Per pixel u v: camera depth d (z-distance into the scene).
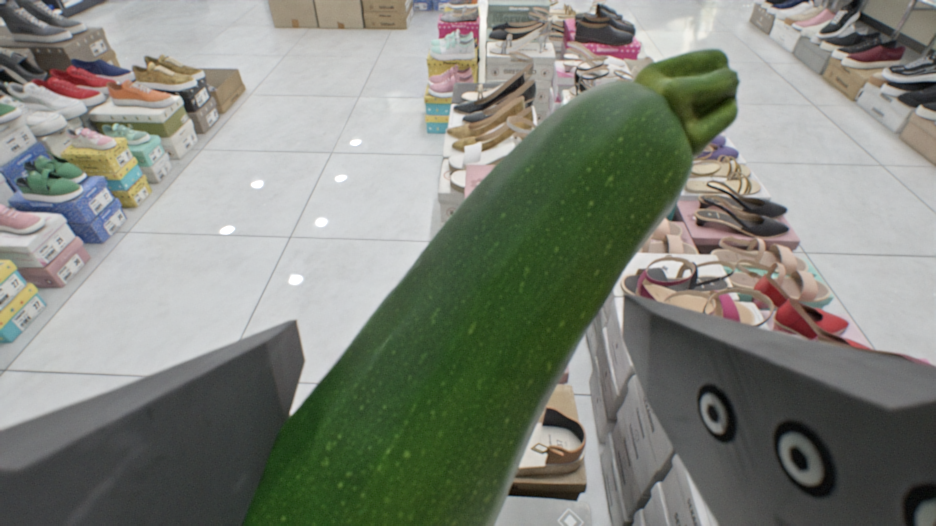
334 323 1.414
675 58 0.101
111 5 3.888
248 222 1.772
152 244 1.681
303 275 1.564
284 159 2.103
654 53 3.048
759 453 0.060
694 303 1.006
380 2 3.294
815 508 0.053
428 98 2.147
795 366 0.054
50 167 1.581
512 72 2.168
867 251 1.643
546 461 0.734
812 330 1.033
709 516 0.612
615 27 2.262
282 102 2.531
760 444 0.060
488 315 0.082
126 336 1.381
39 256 1.440
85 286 1.530
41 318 1.432
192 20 3.586
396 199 1.878
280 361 0.091
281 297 1.492
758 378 0.059
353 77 2.776
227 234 1.721
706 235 1.368
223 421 0.074
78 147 1.705
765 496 0.060
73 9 3.679
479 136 1.514
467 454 0.078
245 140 2.229
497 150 1.410
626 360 0.937
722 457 0.068
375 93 2.611
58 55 2.257
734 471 0.066
